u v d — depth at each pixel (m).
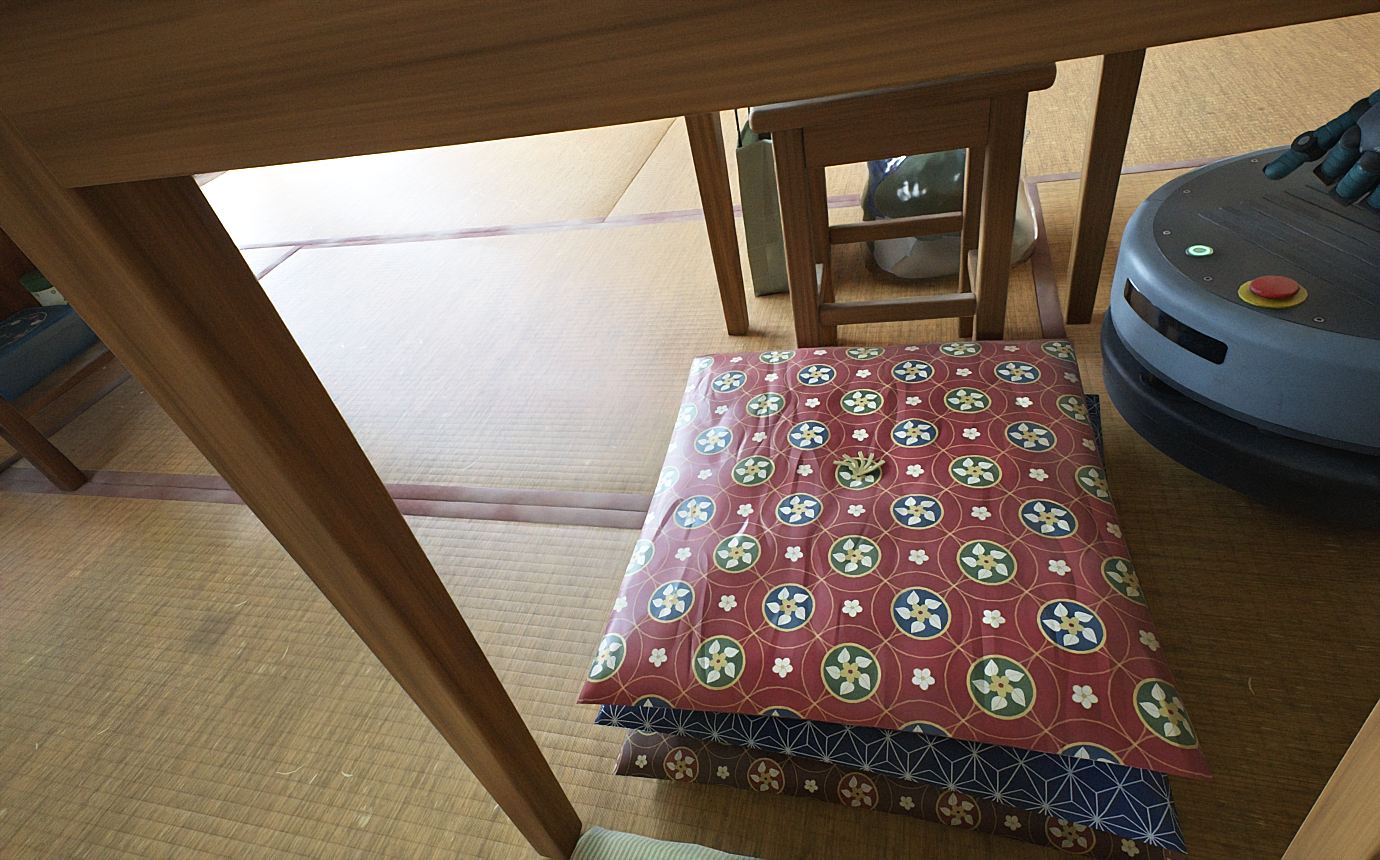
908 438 0.685
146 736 0.836
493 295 1.506
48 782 0.818
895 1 0.150
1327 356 0.612
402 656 0.437
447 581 0.917
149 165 0.231
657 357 1.203
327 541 0.366
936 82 0.659
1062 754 0.485
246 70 0.200
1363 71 1.433
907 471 0.657
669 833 0.635
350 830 0.701
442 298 1.543
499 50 0.178
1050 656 0.506
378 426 1.218
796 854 0.603
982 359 0.763
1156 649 0.508
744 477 0.694
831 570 0.594
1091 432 0.675
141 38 0.202
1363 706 0.605
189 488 1.193
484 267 1.620
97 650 0.956
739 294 1.145
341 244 1.905
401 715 0.784
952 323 1.104
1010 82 0.642
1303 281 0.674
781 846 0.609
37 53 0.214
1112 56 0.814
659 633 0.590
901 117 0.702
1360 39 1.540
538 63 0.178
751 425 0.751
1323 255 0.693
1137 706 0.481
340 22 0.184
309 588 0.960
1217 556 0.727
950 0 0.148
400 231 1.898
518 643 0.821
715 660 0.564
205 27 0.195
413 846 0.676
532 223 1.754
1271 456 0.688
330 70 0.193
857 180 1.557
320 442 0.352
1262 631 0.664
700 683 0.558
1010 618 0.531
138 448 1.323
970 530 0.591
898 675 0.523
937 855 0.582
